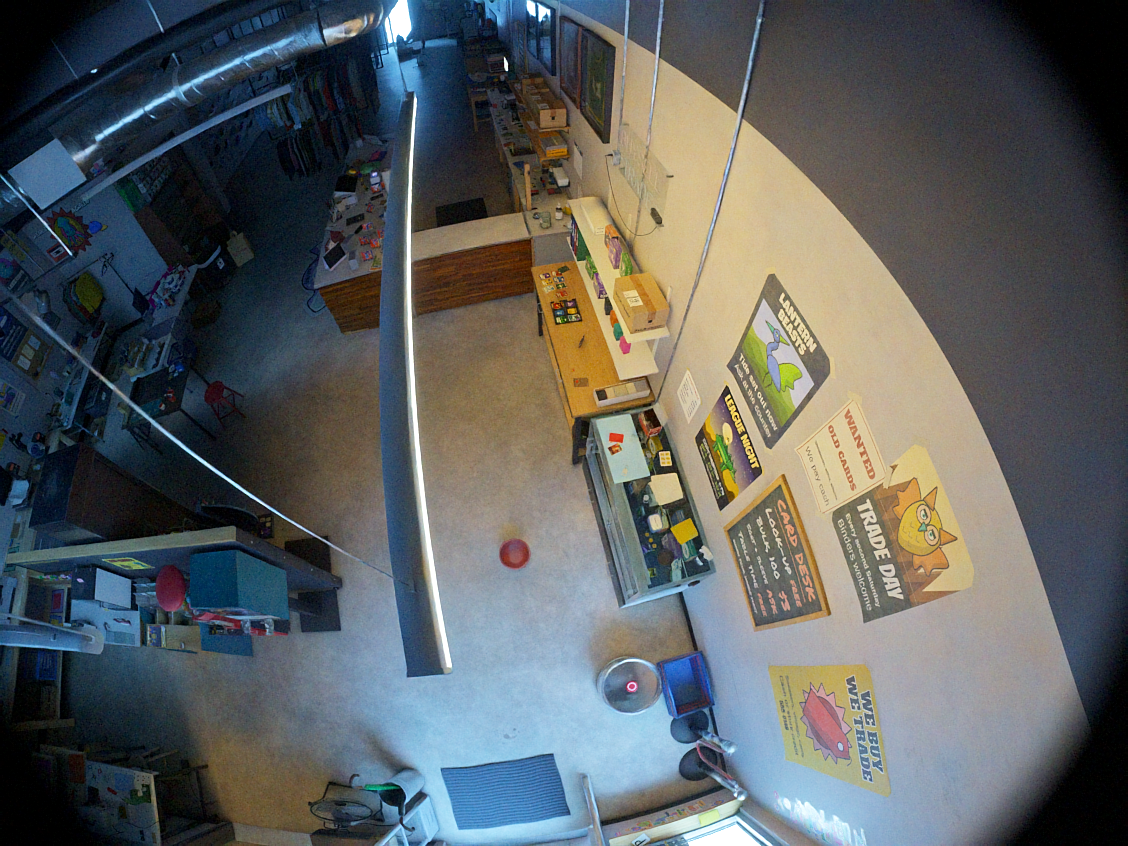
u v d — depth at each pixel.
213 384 3.886
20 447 2.744
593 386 3.216
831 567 1.379
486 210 5.649
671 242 2.288
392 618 3.281
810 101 0.929
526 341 4.546
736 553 2.205
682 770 2.608
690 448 2.682
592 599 3.360
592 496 3.513
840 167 0.939
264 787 2.393
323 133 5.974
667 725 2.832
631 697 2.722
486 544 3.588
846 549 1.282
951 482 0.793
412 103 1.690
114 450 4.011
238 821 2.162
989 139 0.454
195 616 2.206
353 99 5.503
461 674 3.075
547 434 4.051
